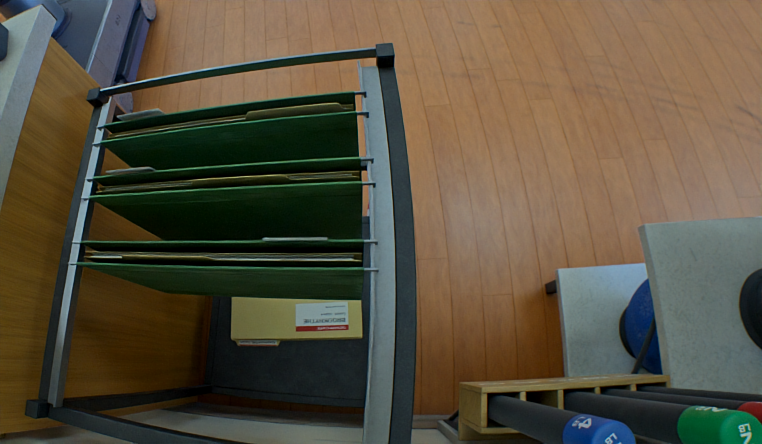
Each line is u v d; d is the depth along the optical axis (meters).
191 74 0.475
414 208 0.921
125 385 0.687
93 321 0.619
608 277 0.587
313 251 0.372
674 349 0.321
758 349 0.268
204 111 0.441
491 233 0.823
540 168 0.809
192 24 1.435
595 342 0.566
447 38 1.015
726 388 0.276
